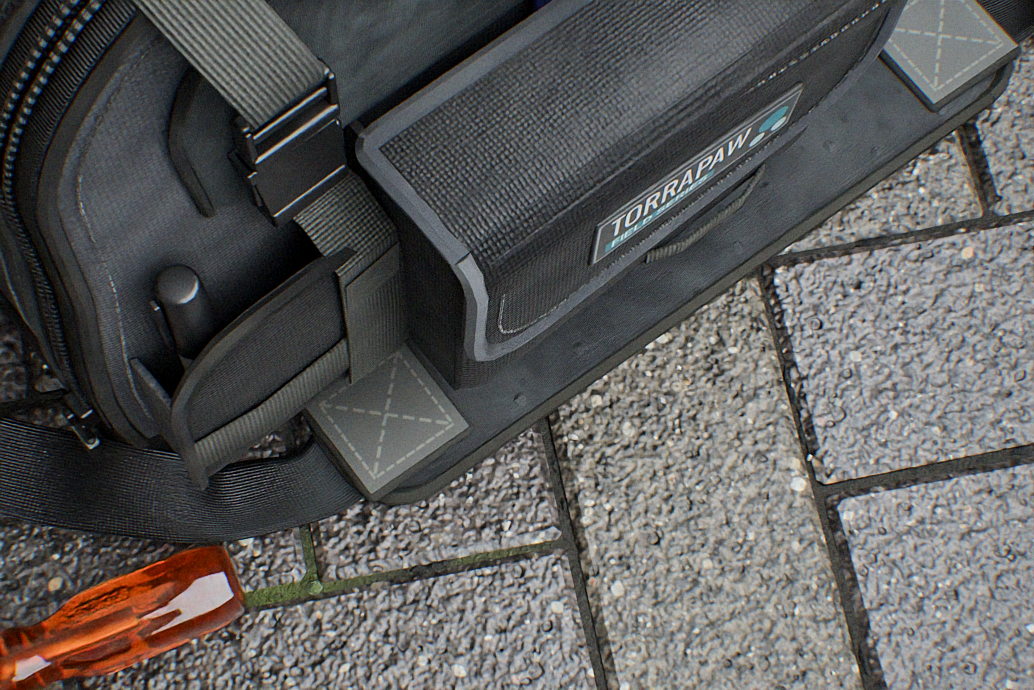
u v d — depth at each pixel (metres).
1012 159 0.835
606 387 0.796
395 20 0.574
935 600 0.769
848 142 0.819
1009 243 0.822
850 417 0.794
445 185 0.601
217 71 0.506
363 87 0.597
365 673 0.756
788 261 0.820
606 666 0.759
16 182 0.538
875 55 0.696
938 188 0.831
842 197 0.816
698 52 0.619
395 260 0.657
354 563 0.770
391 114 0.606
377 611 0.765
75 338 0.622
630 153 0.613
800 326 0.808
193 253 0.619
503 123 0.608
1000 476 0.787
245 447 0.716
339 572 0.770
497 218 0.601
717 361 0.801
